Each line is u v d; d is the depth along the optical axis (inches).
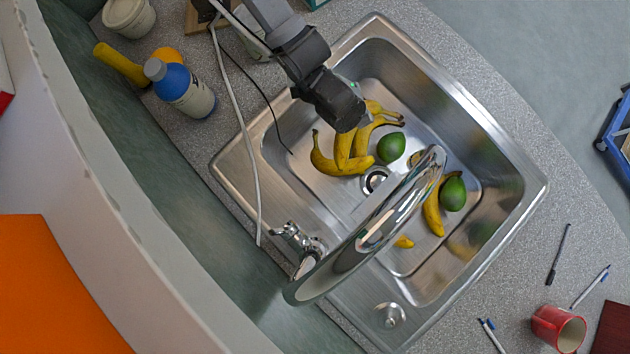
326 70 15.08
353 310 20.69
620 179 53.87
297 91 17.13
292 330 14.56
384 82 28.86
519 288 20.16
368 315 20.59
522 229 20.62
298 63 13.96
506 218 20.91
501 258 20.51
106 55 17.52
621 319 16.96
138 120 19.52
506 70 58.08
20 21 3.47
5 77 3.16
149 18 23.17
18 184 3.10
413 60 22.38
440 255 25.52
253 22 18.85
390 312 20.24
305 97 17.28
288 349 12.57
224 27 23.47
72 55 16.04
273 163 23.79
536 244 20.42
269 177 21.99
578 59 57.40
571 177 20.74
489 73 22.00
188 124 22.89
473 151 24.93
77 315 2.48
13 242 2.31
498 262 20.50
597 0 58.74
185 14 24.06
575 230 20.27
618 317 17.31
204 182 22.40
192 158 22.58
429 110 26.07
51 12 17.06
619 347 16.15
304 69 14.30
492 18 59.49
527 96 57.25
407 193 7.67
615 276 19.49
